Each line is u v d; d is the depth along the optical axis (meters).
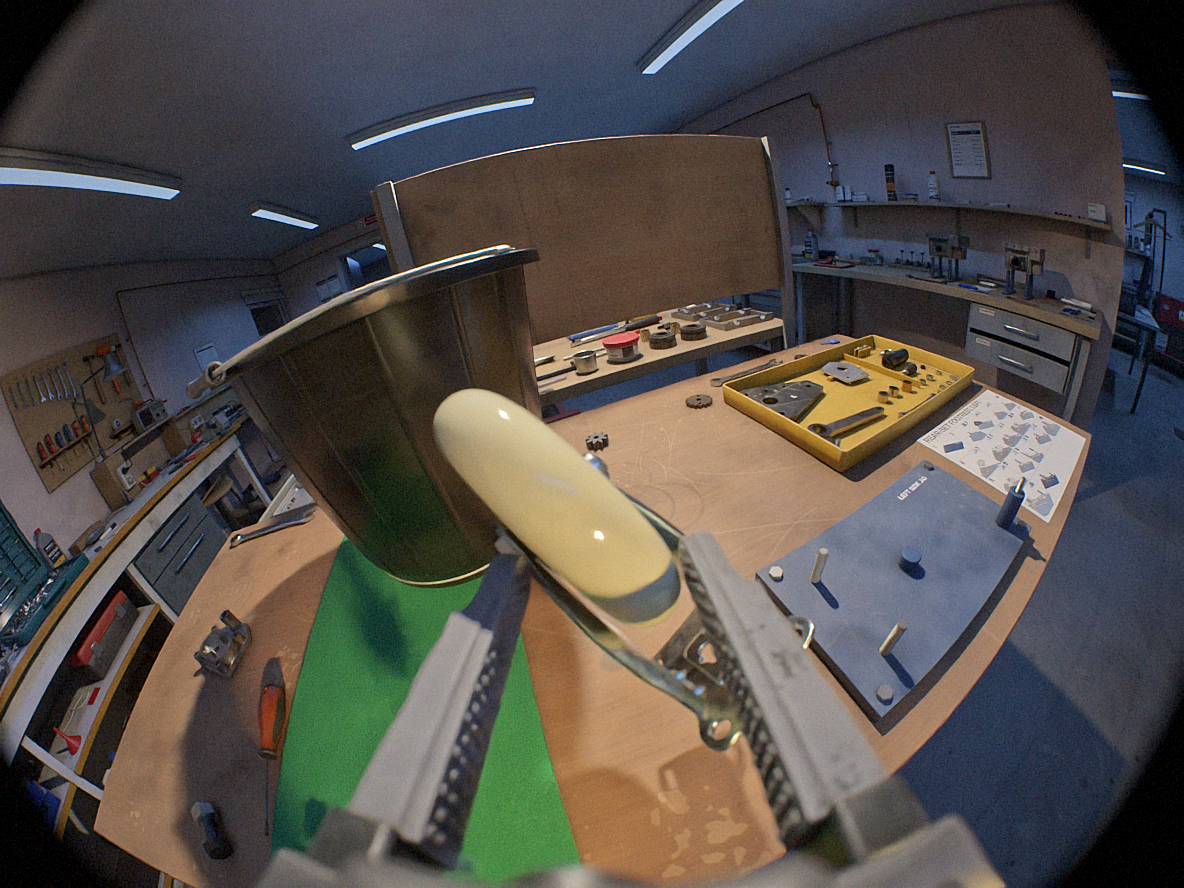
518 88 1.714
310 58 0.742
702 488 0.385
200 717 0.180
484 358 0.254
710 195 0.663
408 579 0.317
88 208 0.494
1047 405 0.917
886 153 1.342
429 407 0.233
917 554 0.203
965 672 0.128
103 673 0.413
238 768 0.145
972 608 0.153
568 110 2.262
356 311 0.169
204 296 2.094
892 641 0.155
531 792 0.155
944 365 0.449
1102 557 0.449
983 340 0.933
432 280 0.188
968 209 1.026
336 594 0.337
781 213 0.698
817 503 0.317
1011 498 0.177
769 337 0.850
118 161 0.462
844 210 1.870
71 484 0.703
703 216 0.680
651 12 1.022
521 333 0.297
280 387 0.187
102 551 0.574
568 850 0.120
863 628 0.186
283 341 0.158
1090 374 0.625
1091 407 0.645
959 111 0.762
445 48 1.071
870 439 0.334
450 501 0.272
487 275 0.238
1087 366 0.635
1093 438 0.856
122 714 0.515
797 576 0.244
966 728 0.440
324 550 0.421
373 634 0.284
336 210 2.887
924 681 0.141
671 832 0.123
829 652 0.182
